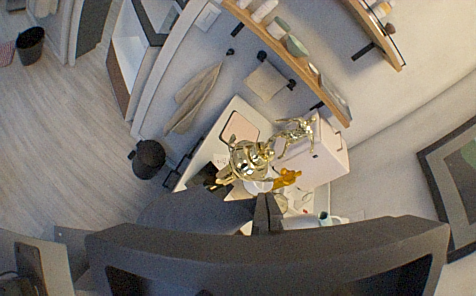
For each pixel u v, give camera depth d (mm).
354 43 596
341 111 653
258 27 523
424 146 557
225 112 743
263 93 756
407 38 511
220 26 661
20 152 506
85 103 1040
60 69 902
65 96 909
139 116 1084
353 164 827
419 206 452
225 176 434
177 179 723
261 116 899
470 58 425
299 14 578
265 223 57
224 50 728
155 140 1226
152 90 922
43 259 139
